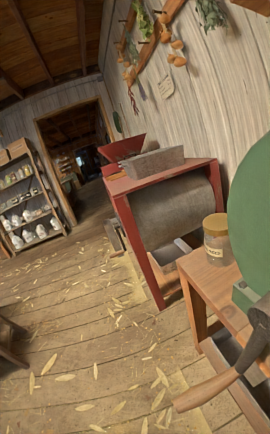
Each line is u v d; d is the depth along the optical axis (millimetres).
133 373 567
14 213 2531
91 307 1071
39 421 333
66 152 8285
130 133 2175
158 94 1049
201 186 753
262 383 268
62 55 1641
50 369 611
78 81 2237
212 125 719
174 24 527
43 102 2172
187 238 1317
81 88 2294
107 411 396
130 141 1286
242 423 245
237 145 626
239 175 155
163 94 952
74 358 684
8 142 2170
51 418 354
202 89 652
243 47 346
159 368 567
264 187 128
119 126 2369
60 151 8165
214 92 595
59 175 8517
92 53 1872
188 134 953
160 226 717
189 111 834
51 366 631
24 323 980
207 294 260
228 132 642
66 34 1253
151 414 365
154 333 768
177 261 373
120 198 629
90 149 14791
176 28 536
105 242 1976
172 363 575
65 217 2822
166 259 1157
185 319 795
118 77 1637
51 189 2566
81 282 1382
